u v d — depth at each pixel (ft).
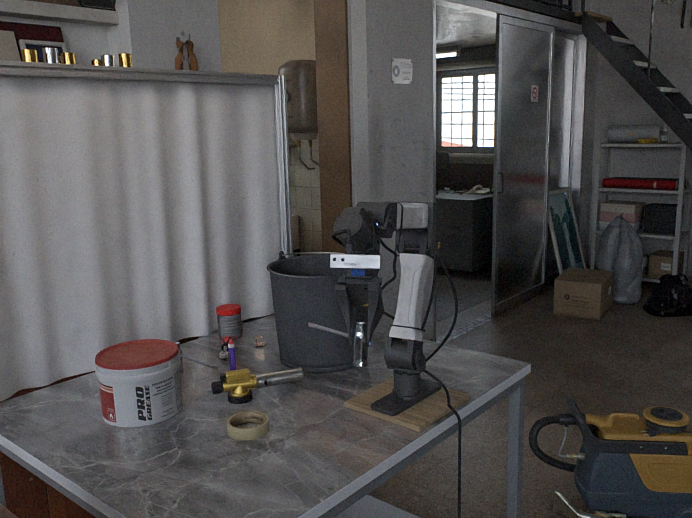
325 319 5.580
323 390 5.330
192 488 3.933
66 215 5.583
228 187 6.890
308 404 5.071
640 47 18.718
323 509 3.777
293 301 5.598
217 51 8.954
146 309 6.311
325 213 12.353
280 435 4.576
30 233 5.354
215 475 4.073
